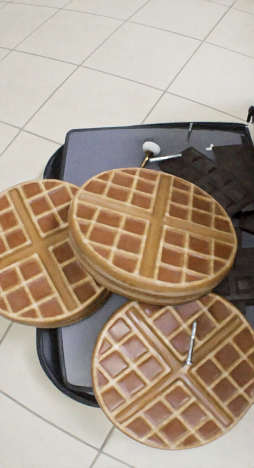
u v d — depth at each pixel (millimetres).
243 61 671
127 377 352
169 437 340
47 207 426
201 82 642
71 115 610
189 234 378
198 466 386
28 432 403
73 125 600
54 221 420
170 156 504
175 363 363
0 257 390
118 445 399
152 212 390
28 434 402
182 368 363
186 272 340
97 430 407
